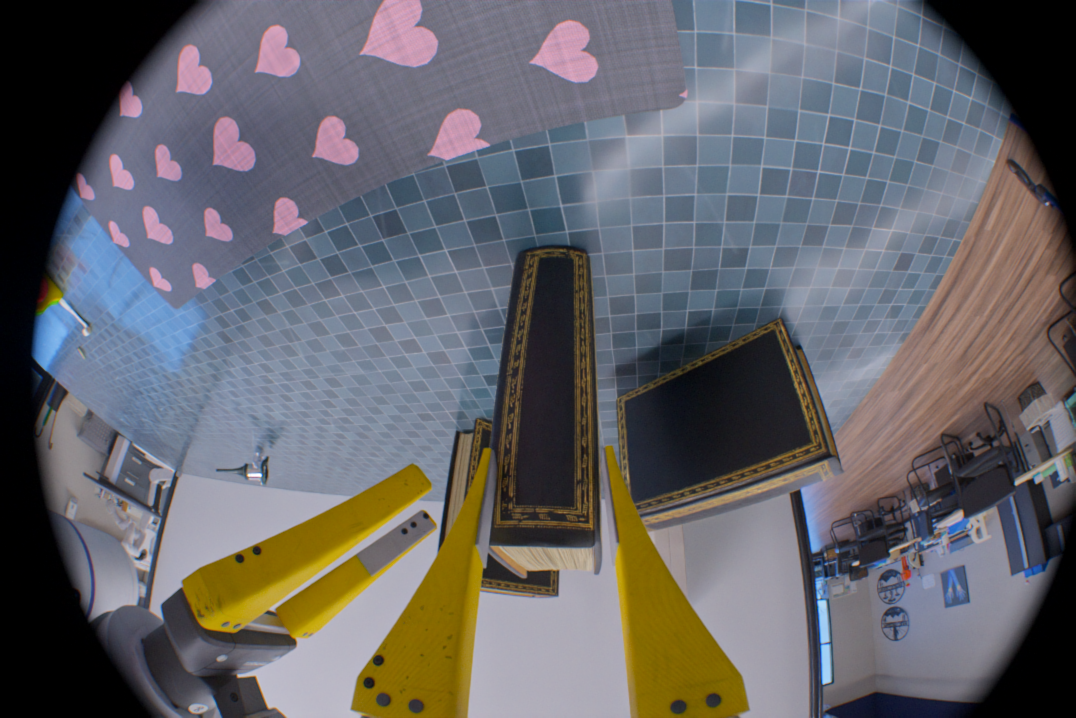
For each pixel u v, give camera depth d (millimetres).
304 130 177
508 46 152
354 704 76
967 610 3330
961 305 1173
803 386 277
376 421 493
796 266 269
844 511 4230
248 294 293
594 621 599
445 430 506
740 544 629
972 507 1833
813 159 192
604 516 708
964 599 3479
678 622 102
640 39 146
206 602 86
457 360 382
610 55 156
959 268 1012
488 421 482
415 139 196
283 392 440
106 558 143
